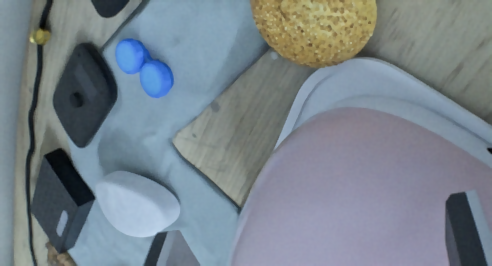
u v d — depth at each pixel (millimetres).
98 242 534
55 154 501
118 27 389
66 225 513
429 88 253
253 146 348
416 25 249
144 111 402
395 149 220
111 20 391
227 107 350
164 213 397
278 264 232
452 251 119
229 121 353
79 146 459
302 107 303
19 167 605
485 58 232
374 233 203
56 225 532
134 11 370
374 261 201
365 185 211
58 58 458
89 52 403
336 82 285
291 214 226
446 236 129
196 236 420
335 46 252
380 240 201
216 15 322
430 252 193
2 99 522
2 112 536
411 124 237
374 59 267
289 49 265
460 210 118
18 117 557
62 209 506
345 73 280
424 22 246
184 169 399
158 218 398
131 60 370
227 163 370
